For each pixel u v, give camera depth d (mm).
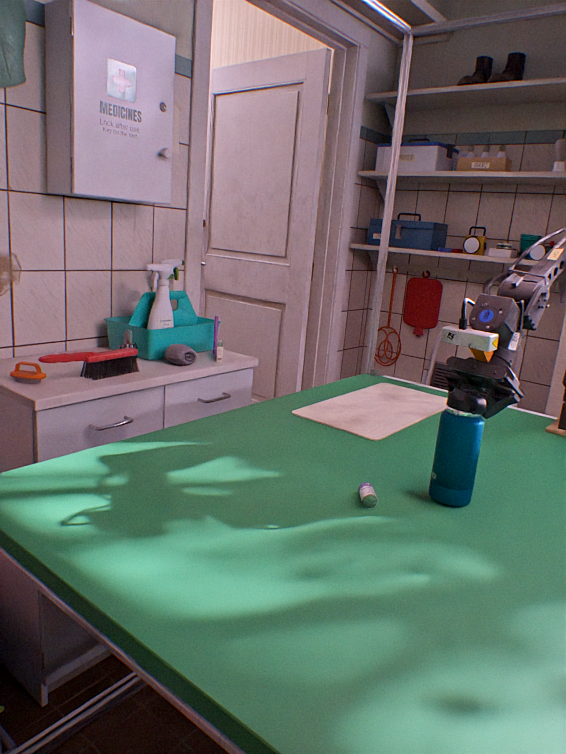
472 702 549
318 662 585
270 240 2878
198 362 1652
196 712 569
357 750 487
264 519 867
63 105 1411
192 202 1900
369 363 1847
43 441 1249
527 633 655
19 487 901
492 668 596
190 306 1835
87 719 1177
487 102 2434
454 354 2755
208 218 3165
